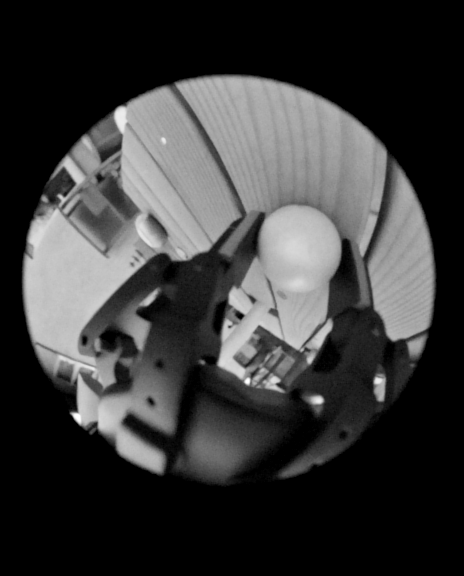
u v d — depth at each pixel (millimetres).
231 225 60
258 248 56
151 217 289
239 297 407
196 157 67
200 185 94
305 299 133
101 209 807
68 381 932
